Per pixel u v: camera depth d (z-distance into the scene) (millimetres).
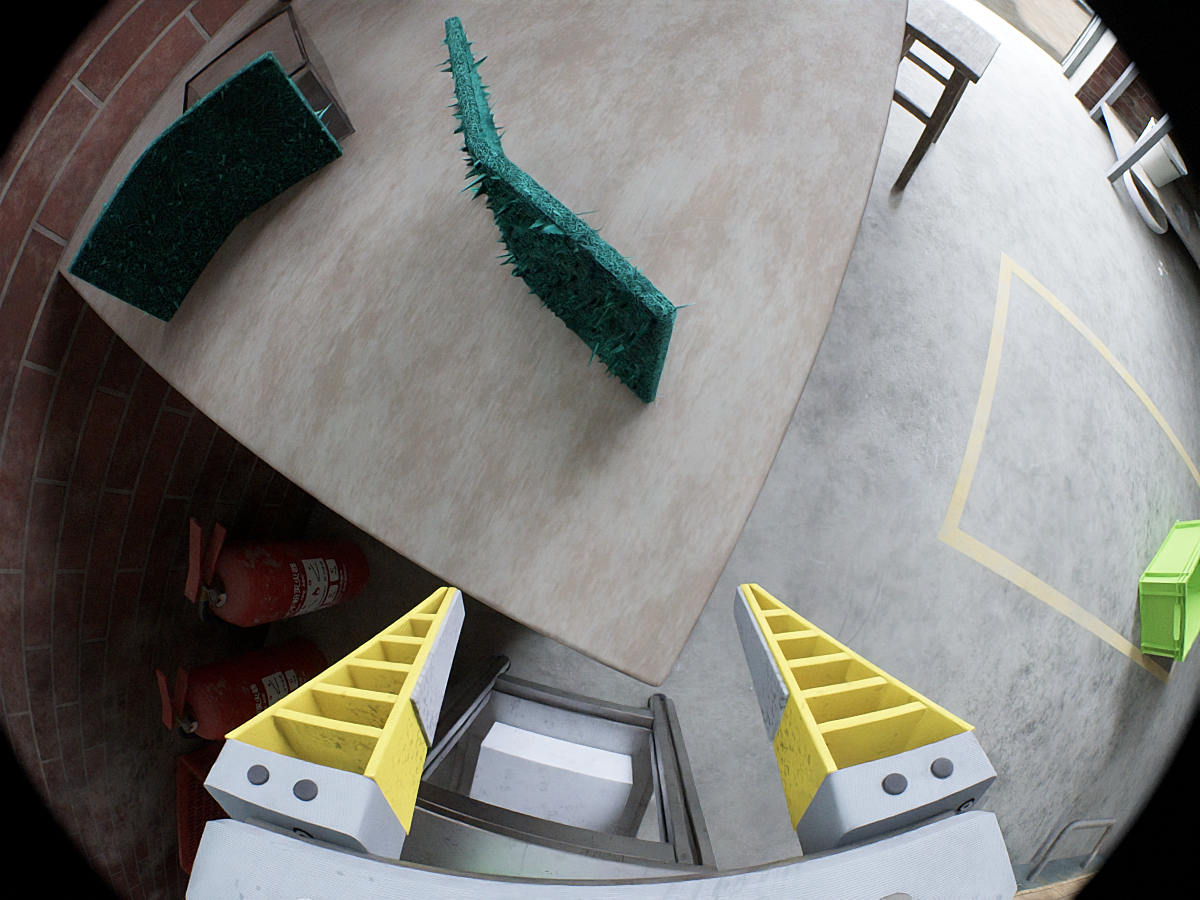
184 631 662
